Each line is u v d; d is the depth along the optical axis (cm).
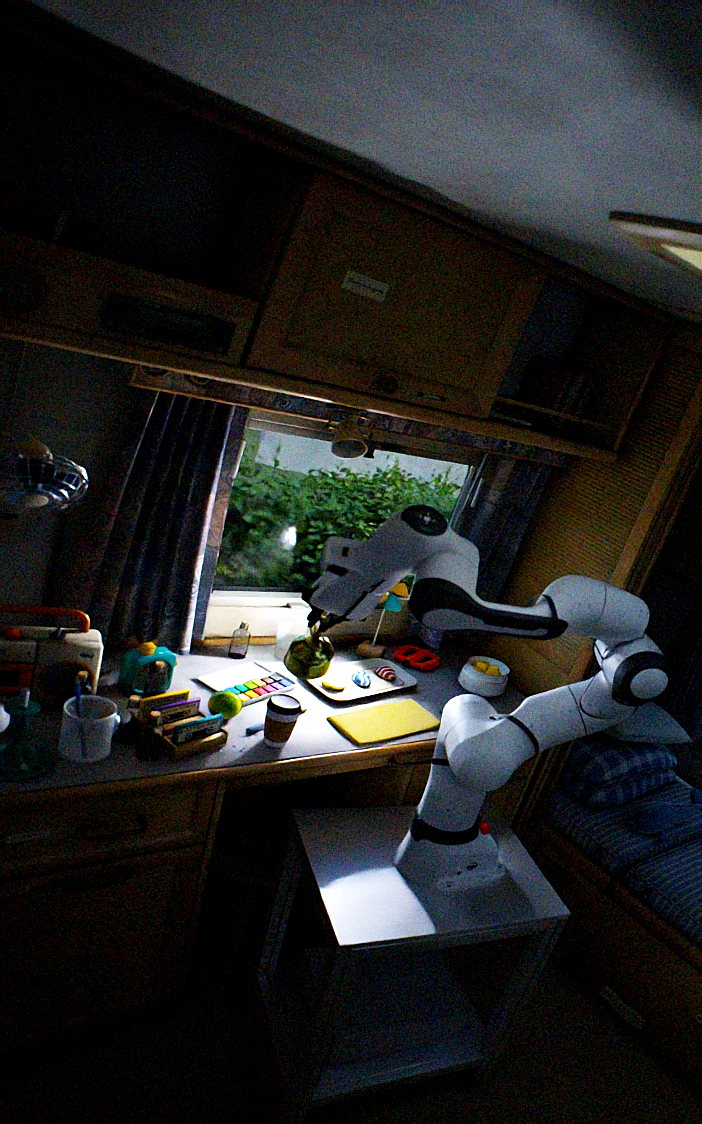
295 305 116.7
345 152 100.7
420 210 124.3
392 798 166.4
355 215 116.5
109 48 77.1
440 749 137.2
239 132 97.3
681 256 95.2
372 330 129.9
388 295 128.7
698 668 258.4
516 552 209.2
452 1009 150.5
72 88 99.8
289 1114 124.9
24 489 102.6
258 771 129.9
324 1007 117.9
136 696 118.9
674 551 255.1
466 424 153.8
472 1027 157.7
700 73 40.5
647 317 188.4
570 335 200.5
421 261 130.1
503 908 138.4
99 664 121.9
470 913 133.6
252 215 118.6
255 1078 137.5
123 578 137.4
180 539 138.1
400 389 139.1
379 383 134.9
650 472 188.7
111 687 132.3
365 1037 136.4
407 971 156.2
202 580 150.1
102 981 125.5
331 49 55.3
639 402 189.1
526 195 93.8
